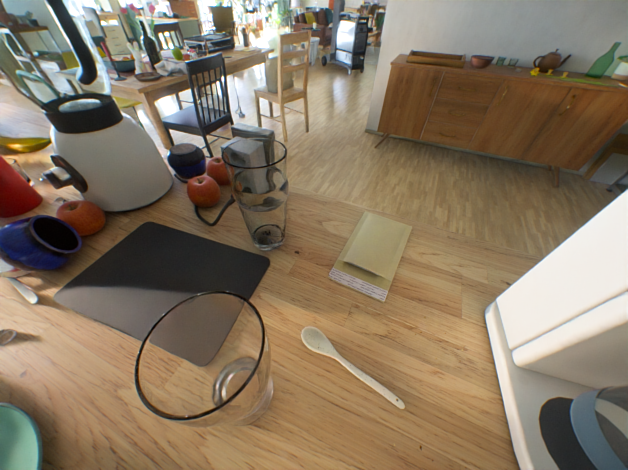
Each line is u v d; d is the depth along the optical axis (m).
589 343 0.214
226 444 0.244
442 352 0.311
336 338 0.320
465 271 0.401
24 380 0.279
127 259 0.399
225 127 2.910
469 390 0.282
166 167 0.521
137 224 0.461
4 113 0.820
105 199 0.448
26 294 0.352
